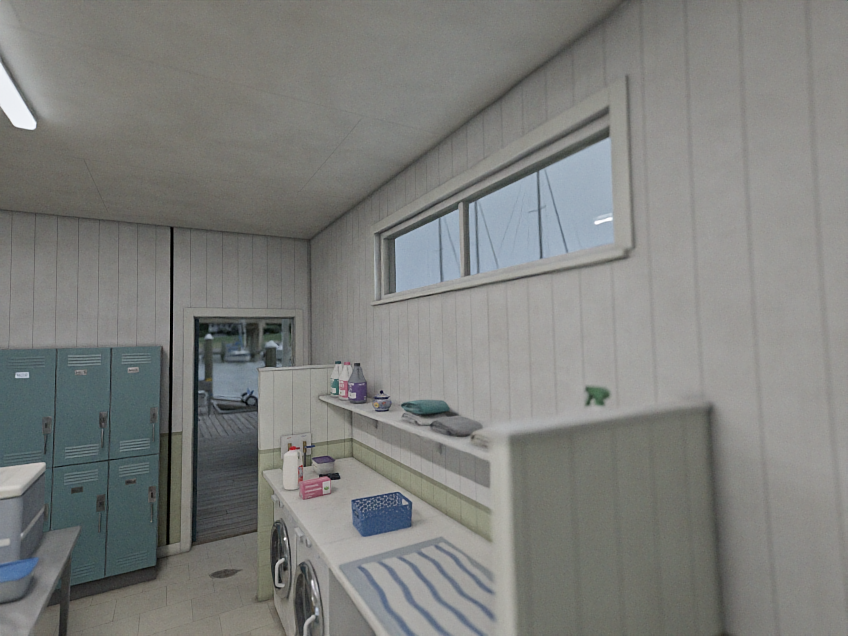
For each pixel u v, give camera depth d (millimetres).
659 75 1375
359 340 3504
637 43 1441
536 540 917
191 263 4191
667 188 1347
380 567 1829
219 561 3838
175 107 2071
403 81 1888
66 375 3349
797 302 1072
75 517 3333
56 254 3721
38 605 1673
